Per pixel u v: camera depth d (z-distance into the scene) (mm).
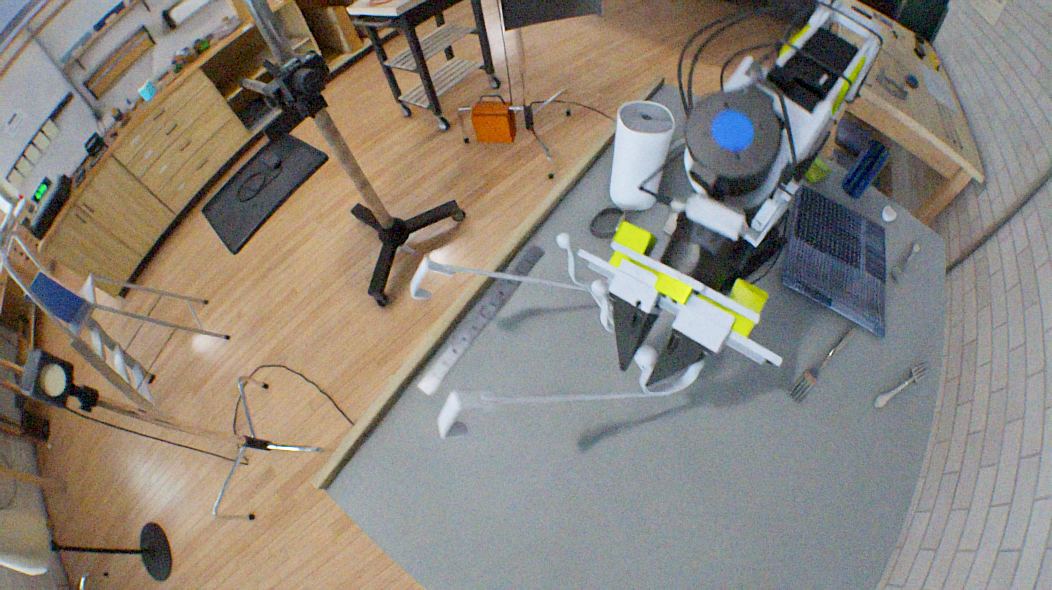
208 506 1326
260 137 2590
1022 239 445
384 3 1489
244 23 1909
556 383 565
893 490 392
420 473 524
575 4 1041
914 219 608
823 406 484
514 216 1851
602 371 565
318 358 1627
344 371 1584
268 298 1823
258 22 733
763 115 183
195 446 1474
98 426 1573
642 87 2250
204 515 1304
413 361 583
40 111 1078
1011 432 339
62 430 1582
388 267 1662
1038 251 370
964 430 513
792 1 2483
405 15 1515
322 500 1330
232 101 2616
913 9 1527
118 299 2074
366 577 1176
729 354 549
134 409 719
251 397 1572
